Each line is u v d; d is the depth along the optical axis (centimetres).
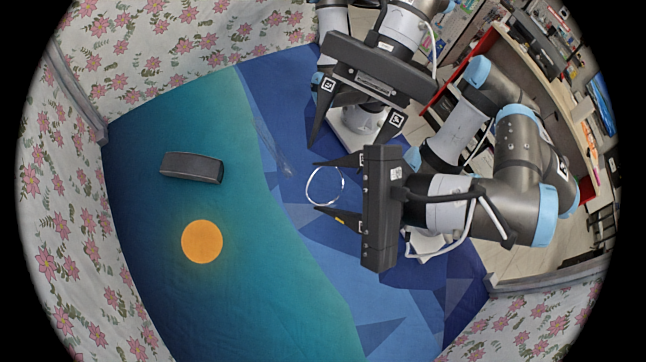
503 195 17.8
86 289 25.1
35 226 16.1
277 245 56.5
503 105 33.8
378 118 66.0
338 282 55.7
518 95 31.6
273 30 70.1
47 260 16.8
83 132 44.3
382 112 65.4
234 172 61.0
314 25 77.0
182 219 54.0
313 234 59.1
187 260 50.8
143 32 42.9
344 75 28.5
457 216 20.6
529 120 19.6
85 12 23.5
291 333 49.3
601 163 169.9
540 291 40.5
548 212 14.2
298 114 71.1
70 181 32.8
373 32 21.2
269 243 56.3
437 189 22.4
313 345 48.9
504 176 19.0
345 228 61.1
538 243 15.3
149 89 60.5
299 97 73.5
